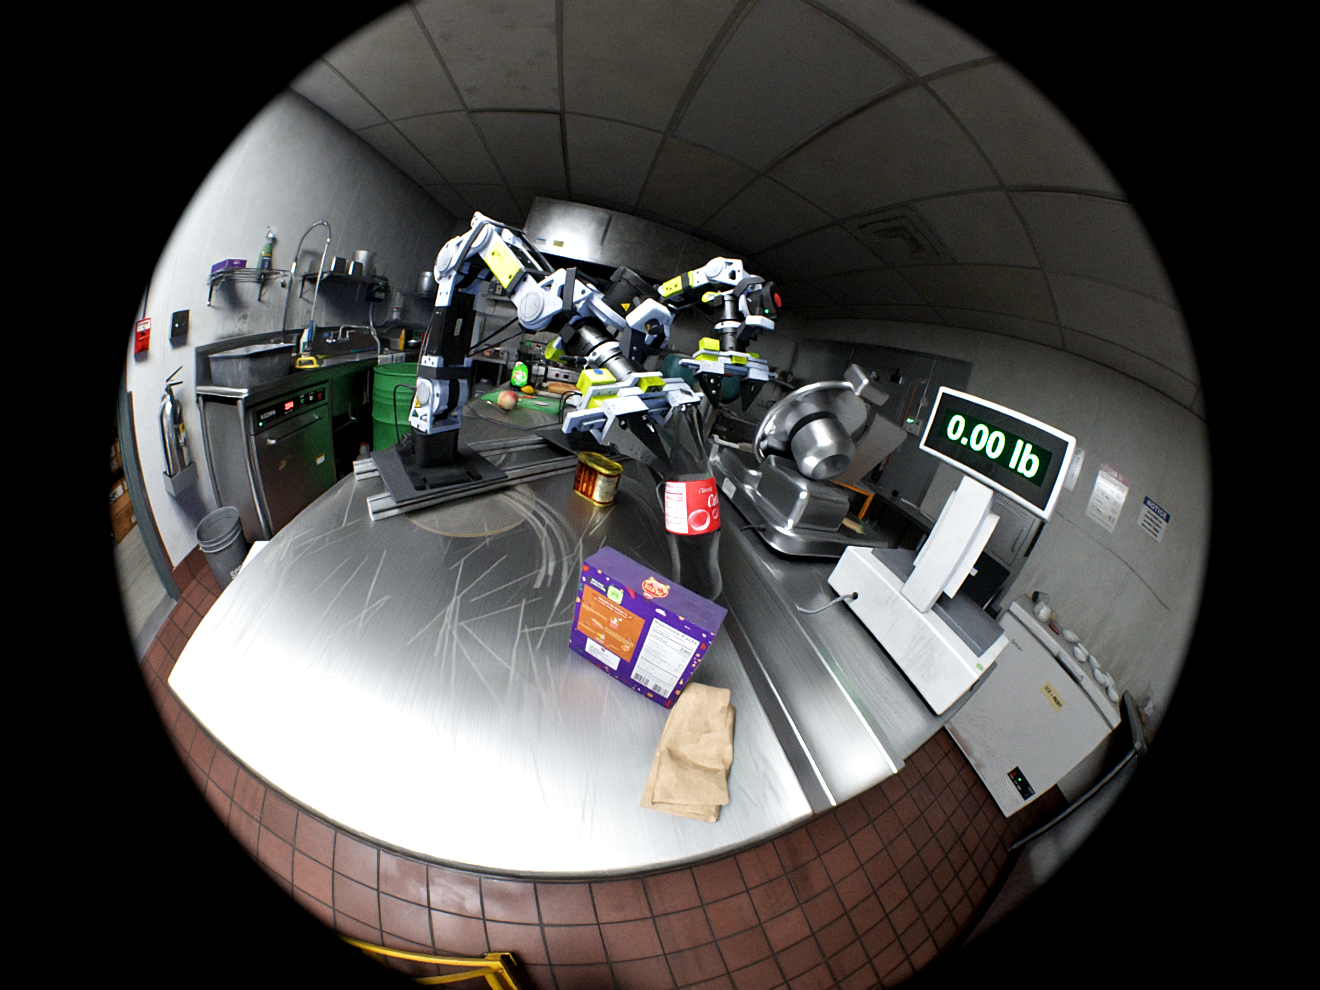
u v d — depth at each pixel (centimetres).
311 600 19.8
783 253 217.7
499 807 13.6
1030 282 64.3
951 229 80.5
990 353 147.3
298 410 82.8
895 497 216.3
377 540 33.2
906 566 49.3
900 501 208.2
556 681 27.1
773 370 420.4
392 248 159.7
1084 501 72.8
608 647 28.4
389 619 24.5
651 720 25.9
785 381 411.2
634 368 32.0
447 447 49.0
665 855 13.1
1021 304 86.1
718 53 34.4
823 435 63.9
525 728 21.2
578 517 57.8
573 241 213.8
